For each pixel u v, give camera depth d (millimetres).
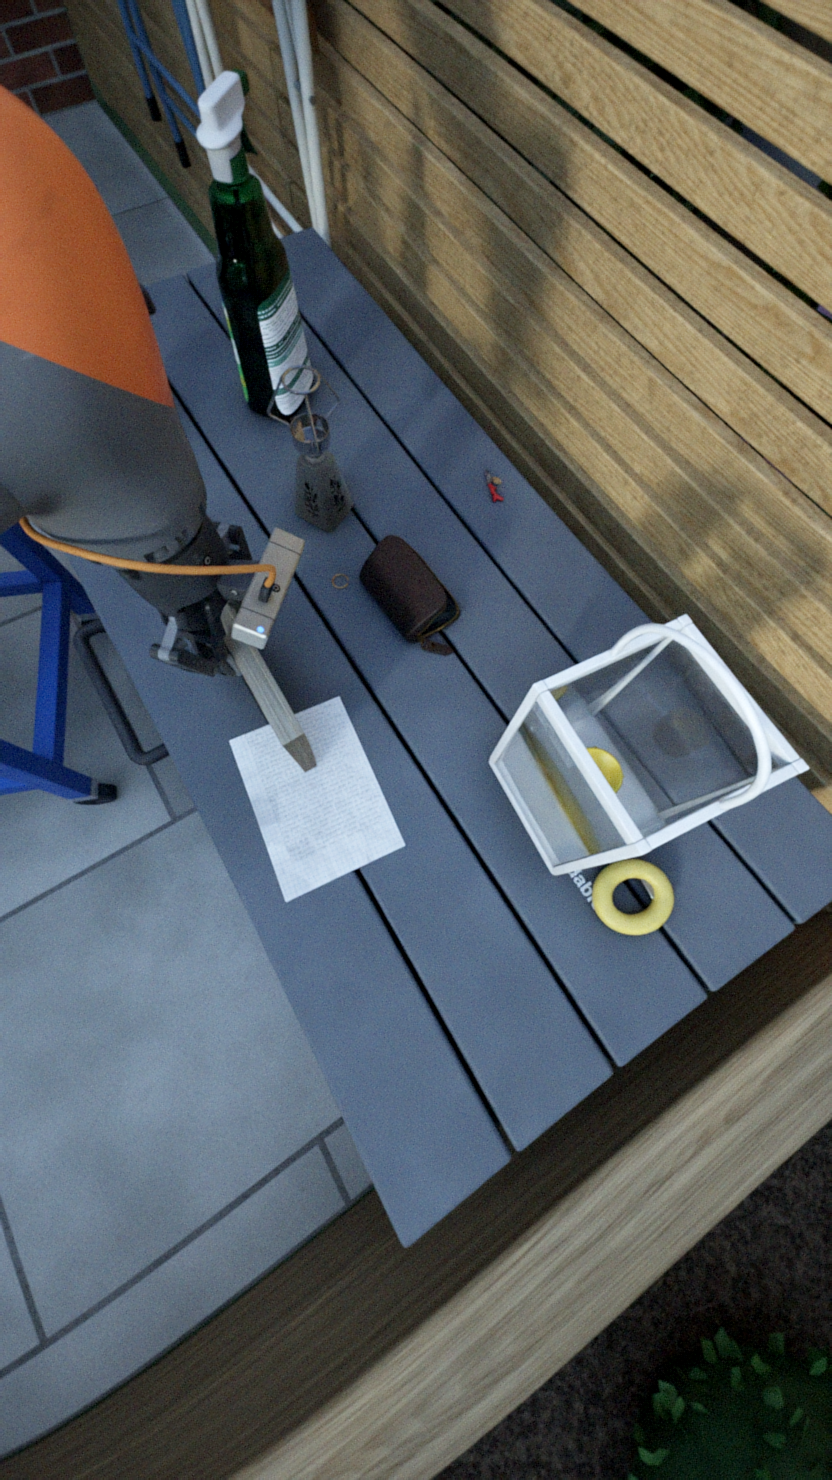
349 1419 519
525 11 541
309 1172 907
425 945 518
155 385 287
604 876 529
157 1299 851
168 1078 948
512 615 649
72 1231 878
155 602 409
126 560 314
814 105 399
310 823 556
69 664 1218
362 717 599
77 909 1040
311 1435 515
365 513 699
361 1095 476
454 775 577
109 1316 843
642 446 664
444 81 662
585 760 369
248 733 590
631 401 647
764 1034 637
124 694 1195
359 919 525
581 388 702
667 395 604
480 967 512
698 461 611
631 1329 580
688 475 635
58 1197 892
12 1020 976
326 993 503
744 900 539
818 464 512
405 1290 612
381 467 726
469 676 620
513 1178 675
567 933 525
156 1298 851
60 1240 874
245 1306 812
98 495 292
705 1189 585
